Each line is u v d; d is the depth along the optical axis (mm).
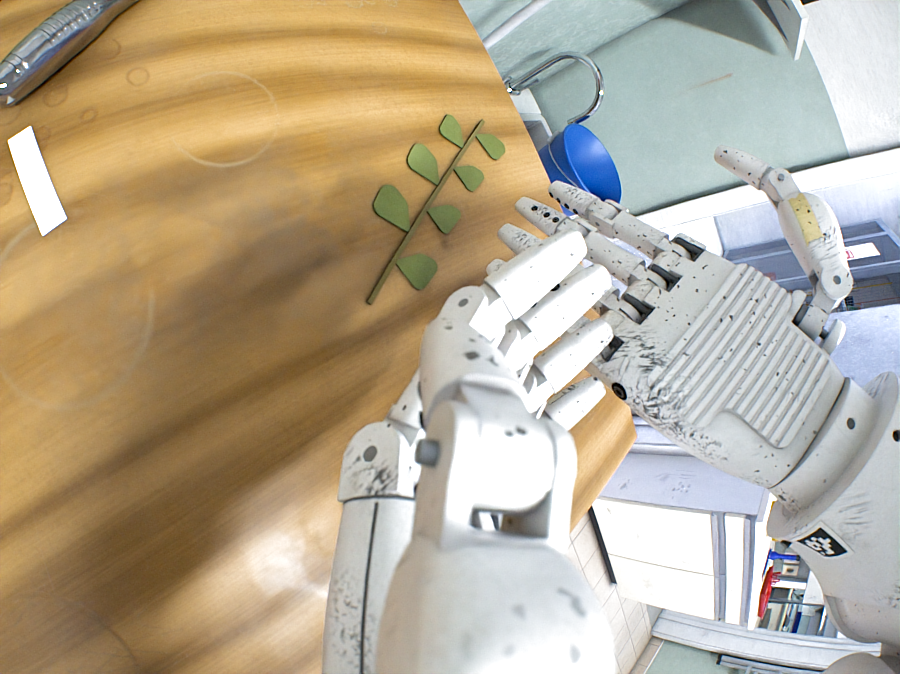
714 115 913
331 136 203
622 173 1225
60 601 91
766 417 108
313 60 197
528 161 311
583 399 139
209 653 130
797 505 98
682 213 1120
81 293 120
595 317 346
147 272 141
